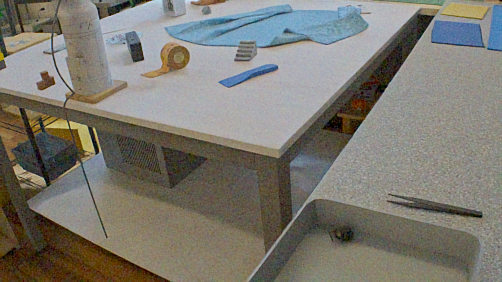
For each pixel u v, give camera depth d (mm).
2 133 2879
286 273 443
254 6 1736
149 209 1584
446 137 654
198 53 1238
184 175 1742
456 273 413
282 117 831
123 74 1146
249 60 1131
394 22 1372
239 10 1694
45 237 1839
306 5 1676
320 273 438
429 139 654
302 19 1464
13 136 2814
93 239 1454
